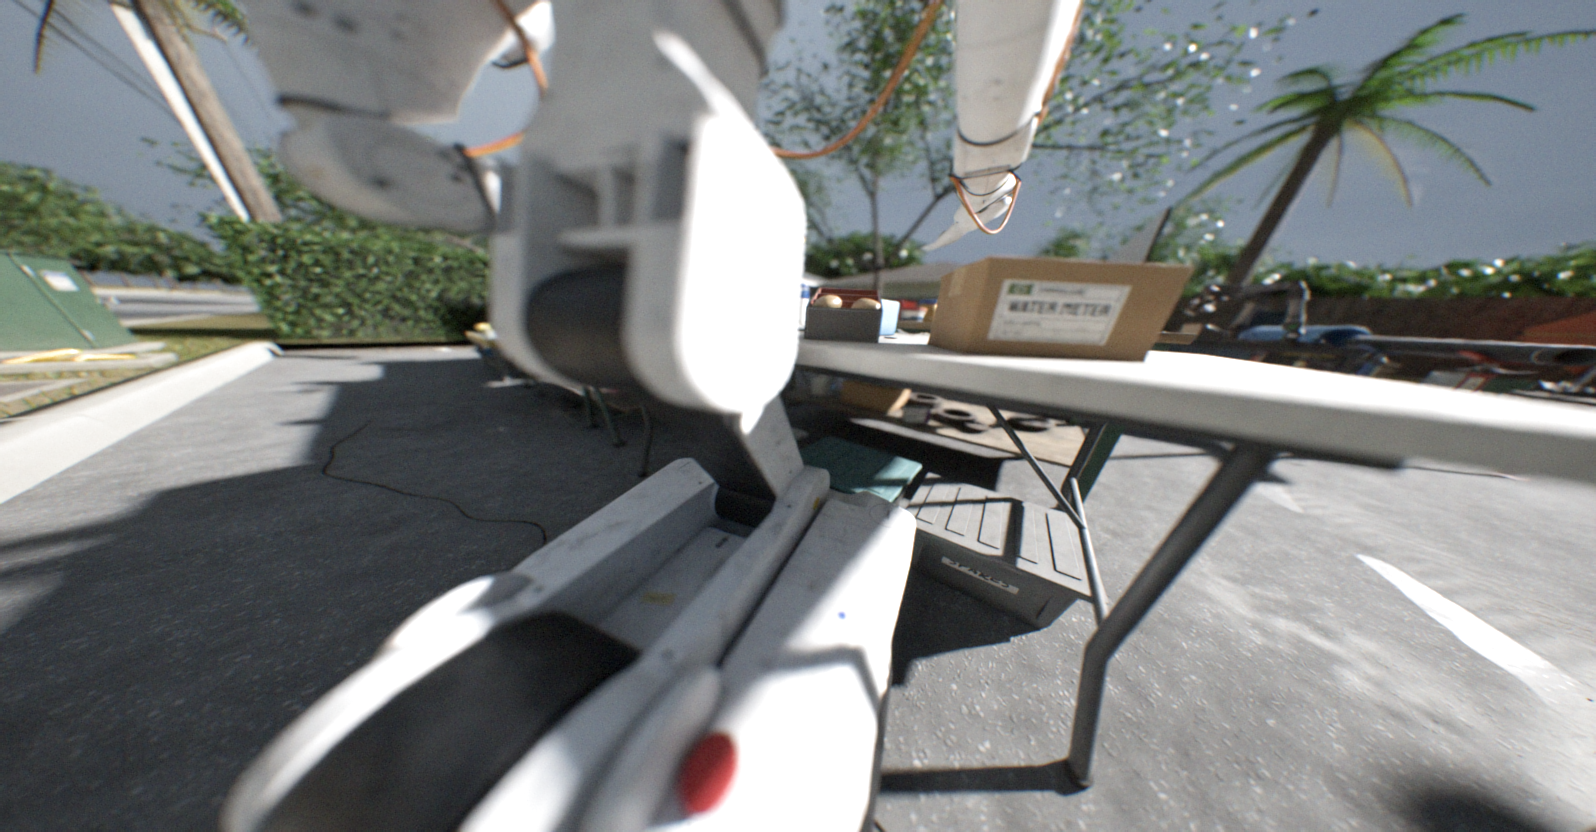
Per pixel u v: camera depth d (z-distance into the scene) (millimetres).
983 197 567
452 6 234
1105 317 353
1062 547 617
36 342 1898
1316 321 4771
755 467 372
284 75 199
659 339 173
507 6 258
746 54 220
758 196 203
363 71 210
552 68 194
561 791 158
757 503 460
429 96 237
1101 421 292
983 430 1201
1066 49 298
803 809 231
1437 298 4170
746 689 259
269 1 187
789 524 404
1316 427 186
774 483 412
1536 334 3539
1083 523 591
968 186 520
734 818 193
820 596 350
